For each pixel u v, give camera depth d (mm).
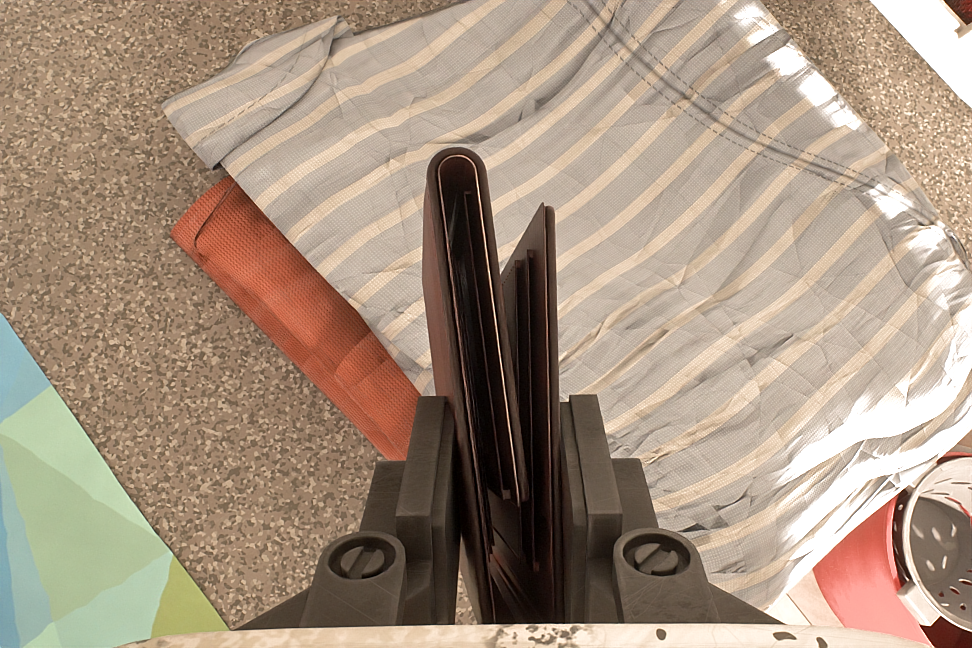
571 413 152
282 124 388
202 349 403
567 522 138
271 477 395
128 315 402
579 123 424
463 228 165
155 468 389
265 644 83
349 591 112
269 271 379
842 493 347
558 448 143
